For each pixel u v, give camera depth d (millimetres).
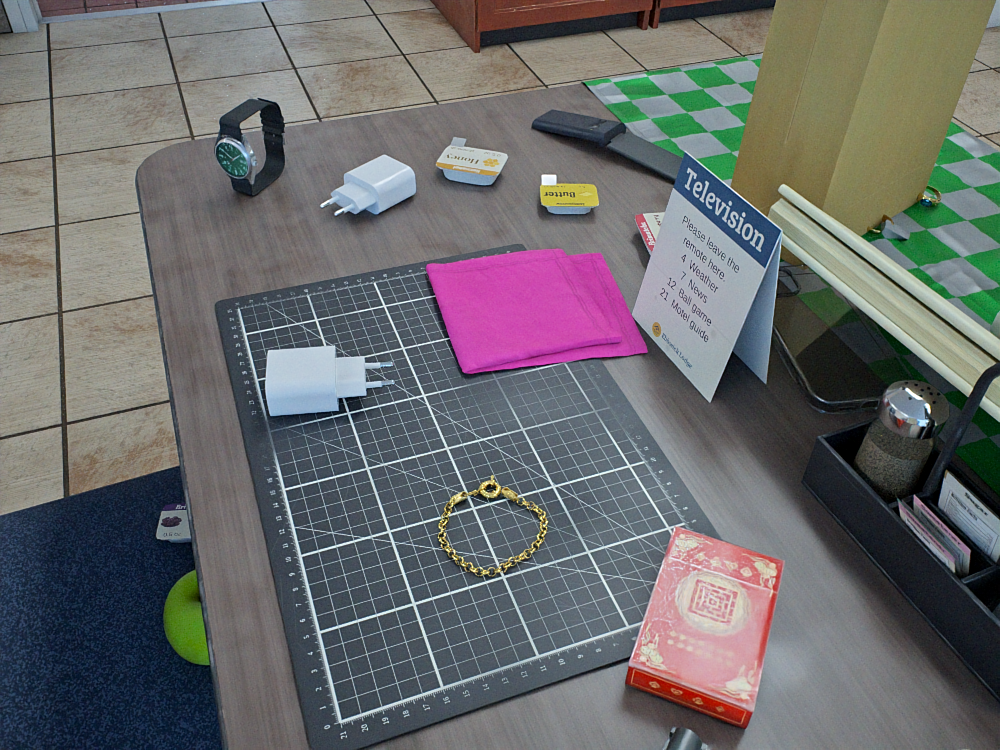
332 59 2772
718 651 440
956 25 656
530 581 489
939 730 436
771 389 610
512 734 429
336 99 2574
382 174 755
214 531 513
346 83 2652
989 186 812
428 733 428
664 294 627
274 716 433
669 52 2865
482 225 751
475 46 2815
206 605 478
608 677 451
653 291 638
